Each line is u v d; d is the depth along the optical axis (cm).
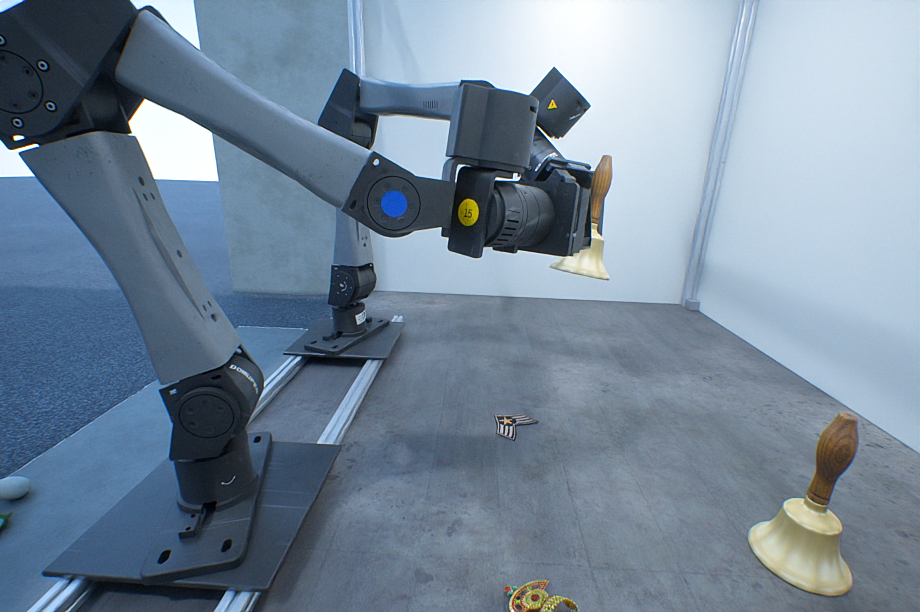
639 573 39.3
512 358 83.9
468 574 38.6
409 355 83.6
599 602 36.5
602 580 38.5
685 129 109.5
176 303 33.7
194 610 34.6
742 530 44.5
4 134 28.2
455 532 43.1
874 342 65.6
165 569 34.1
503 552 41.0
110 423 191.5
